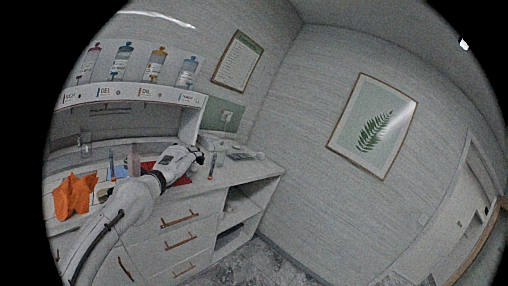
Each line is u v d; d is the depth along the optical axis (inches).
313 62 37.96
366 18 16.89
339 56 33.00
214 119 38.95
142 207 7.19
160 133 26.69
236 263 45.94
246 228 54.60
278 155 51.58
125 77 10.97
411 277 63.08
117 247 9.68
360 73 31.09
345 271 45.18
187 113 26.96
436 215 25.74
